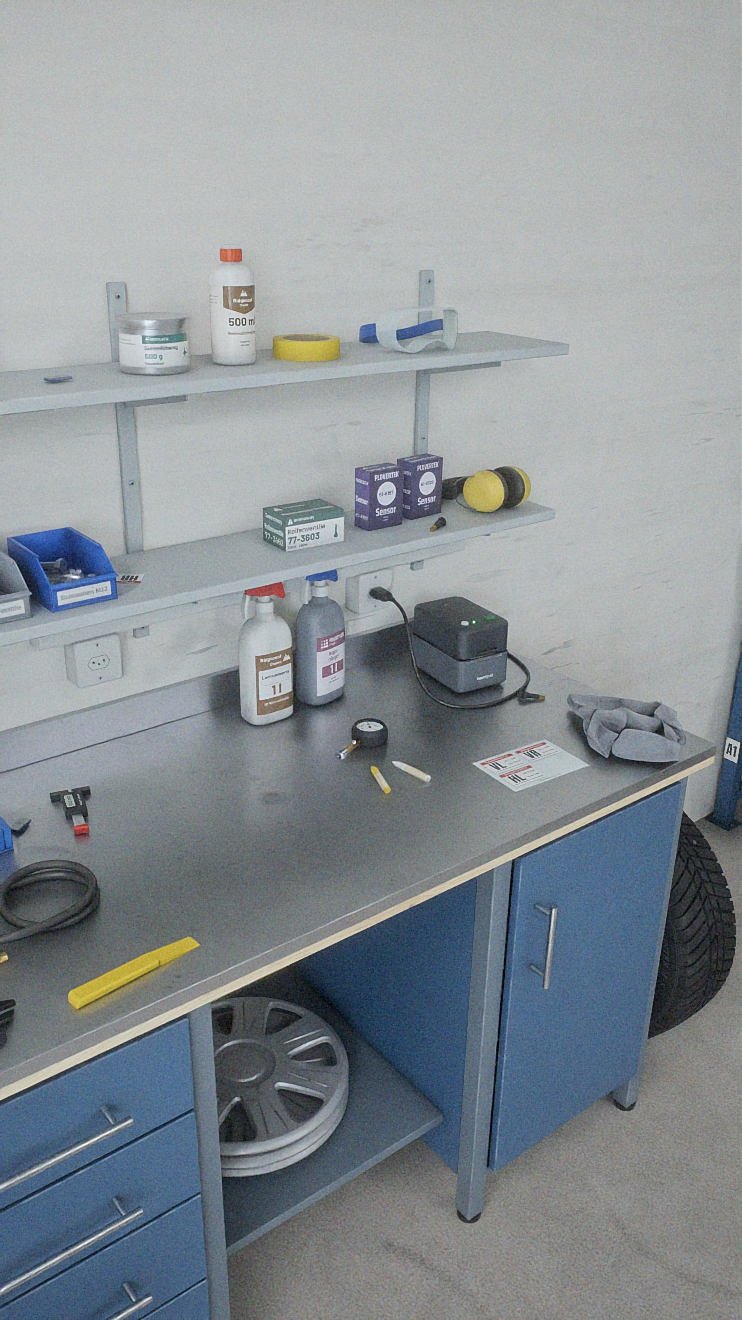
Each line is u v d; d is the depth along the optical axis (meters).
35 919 1.471
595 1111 2.331
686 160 2.401
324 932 1.475
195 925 1.466
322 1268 1.978
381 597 2.154
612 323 2.426
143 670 1.963
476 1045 1.896
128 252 1.690
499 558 2.451
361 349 1.896
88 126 1.589
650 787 1.878
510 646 2.577
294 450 2.008
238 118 1.727
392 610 2.298
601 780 1.846
